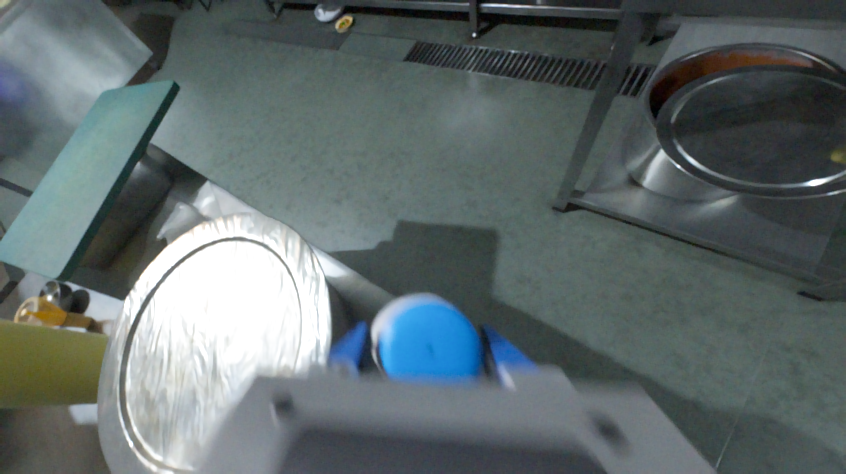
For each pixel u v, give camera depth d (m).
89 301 0.694
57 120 2.712
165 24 3.572
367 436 0.060
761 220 0.915
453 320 0.120
